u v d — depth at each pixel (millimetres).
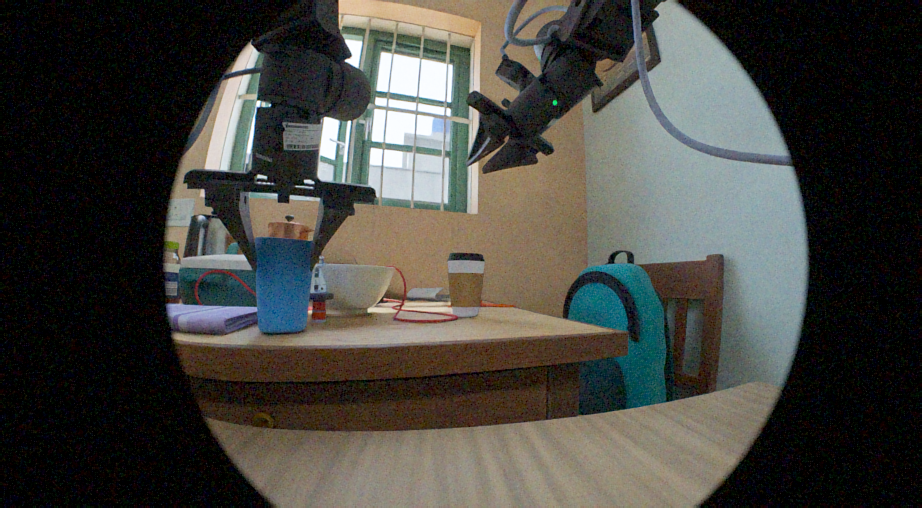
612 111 1004
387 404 275
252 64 893
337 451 167
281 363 220
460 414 297
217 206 197
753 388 250
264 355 216
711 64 618
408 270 914
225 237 622
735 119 580
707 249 668
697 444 169
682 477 137
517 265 1036
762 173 530
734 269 600
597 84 292
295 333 286
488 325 378
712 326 598
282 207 805
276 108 197
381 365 246
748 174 563
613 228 1002
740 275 585
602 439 189
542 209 1084
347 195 275
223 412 224
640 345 581
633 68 872
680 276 707
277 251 267
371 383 272
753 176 552
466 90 1188
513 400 317
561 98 323
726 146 611
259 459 143
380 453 170
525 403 321
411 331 326
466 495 136
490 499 133
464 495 136
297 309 282
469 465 162
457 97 1188
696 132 689
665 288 745
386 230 899
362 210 880
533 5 1145
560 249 1098
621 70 926
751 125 542
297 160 221
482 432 203
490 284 999
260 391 238
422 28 1079
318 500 120
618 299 634
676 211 758
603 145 1056
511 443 188
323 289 376
